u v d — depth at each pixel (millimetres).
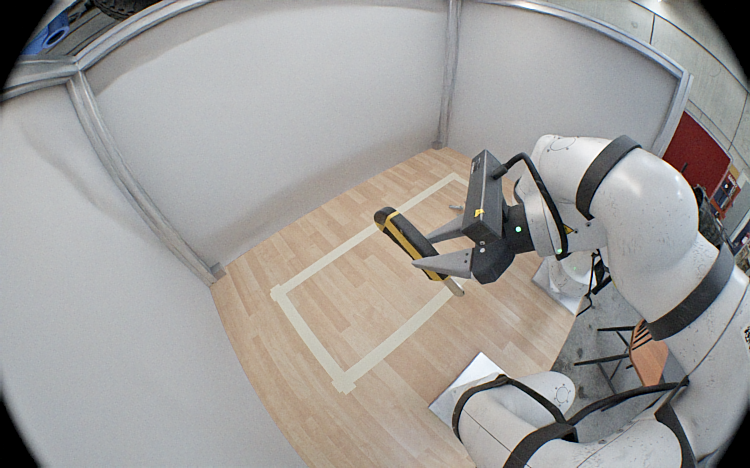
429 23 580
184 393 219
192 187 472
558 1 1911
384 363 501
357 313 584
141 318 226
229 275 666
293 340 539
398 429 402
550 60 471
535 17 391
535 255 665
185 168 430
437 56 716
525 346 492
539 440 89
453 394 428
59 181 98
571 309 521
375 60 588
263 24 330
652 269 76
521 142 772
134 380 141
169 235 453
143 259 315
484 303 580
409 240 359
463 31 622
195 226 536
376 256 693
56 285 75
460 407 213
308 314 584
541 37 433
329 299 611
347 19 437
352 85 607
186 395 220
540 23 396
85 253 144
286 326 563
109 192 248
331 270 668
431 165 984
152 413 133
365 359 508
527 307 558
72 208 128
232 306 597
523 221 219
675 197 53
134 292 239
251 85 424
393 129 843
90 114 154
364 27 483
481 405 181
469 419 181
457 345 516
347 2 395
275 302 607
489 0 431
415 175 938
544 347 481
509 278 621
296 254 709
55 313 62
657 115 265
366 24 478
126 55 159
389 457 360
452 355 502
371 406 438
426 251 348
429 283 629
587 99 456
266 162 592
